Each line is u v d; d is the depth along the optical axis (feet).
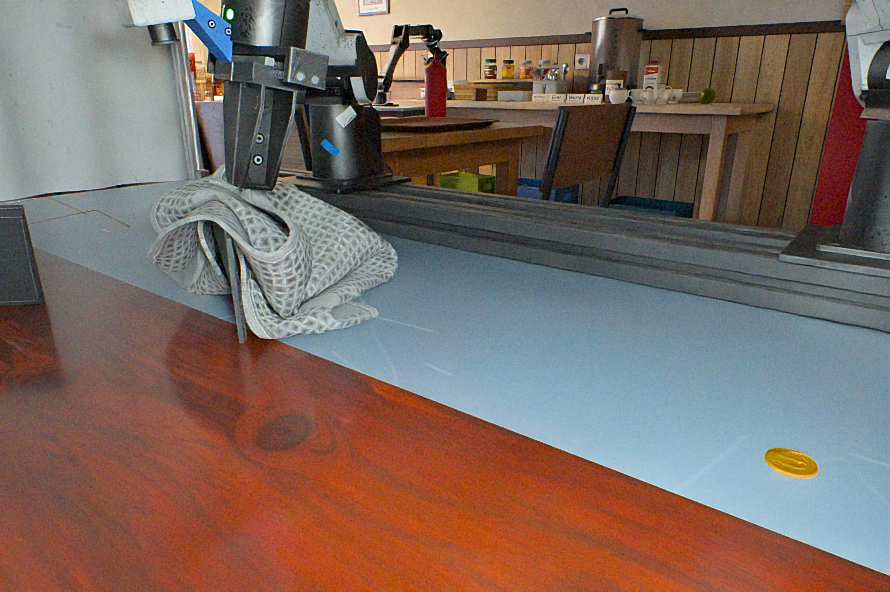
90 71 3.067
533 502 0.782
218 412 0.995
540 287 1.634
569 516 0.757
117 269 1.778
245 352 1.221
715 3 9.946
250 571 0.669
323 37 2.134
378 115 2.495
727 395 1.062
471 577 0.662
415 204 2.079
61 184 3.080
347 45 2.179
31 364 1.164
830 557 0.692
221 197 1.340
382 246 1.605
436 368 1.159
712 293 1.544
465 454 0.884
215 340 1.278
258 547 0.704
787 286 1.454
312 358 1.195
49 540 0.713
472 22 12.804
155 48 3.233
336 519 0.750
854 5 1.391
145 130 3.322
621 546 0.708
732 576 0.665
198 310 1.449
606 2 11.009
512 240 1.899
